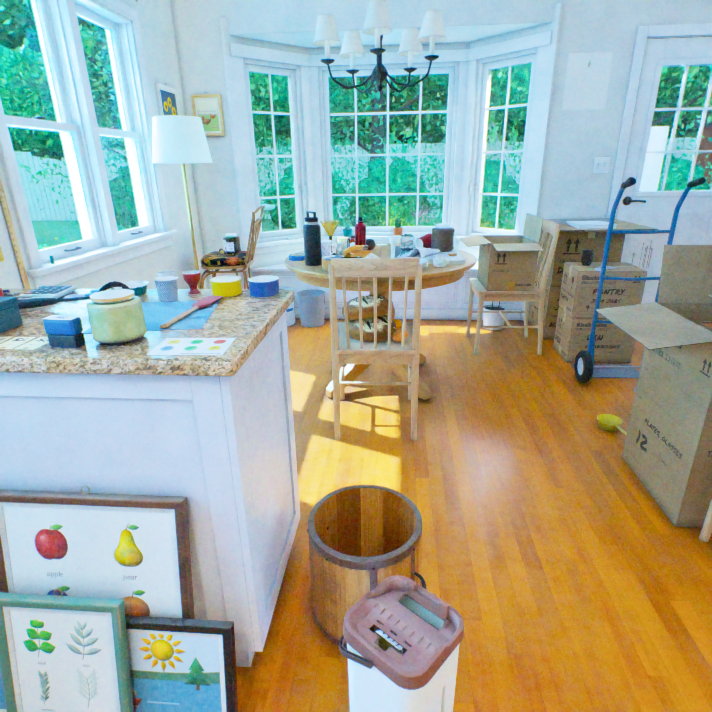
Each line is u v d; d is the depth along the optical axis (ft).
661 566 5.229
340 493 4.841
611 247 11.153
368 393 9.338
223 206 13.115
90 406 3.311
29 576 3.681
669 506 5.908
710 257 6.153
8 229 6.787
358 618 3.330
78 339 3.252
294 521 5.248
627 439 7.006
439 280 7.933
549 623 4.602
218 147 12.578
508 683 4.076
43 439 3.444
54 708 3.705
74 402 3.310
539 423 8.153
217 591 3.847
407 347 7.371
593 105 11.560
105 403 3.293
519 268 10.375
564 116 11.692
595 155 11.945
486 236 11.459
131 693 3.651
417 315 6.998
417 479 6.750
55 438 3.432
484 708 3.892
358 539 5.127
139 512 3.506
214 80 12.016
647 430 6.458
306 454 7.384
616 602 4.810
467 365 10.565
